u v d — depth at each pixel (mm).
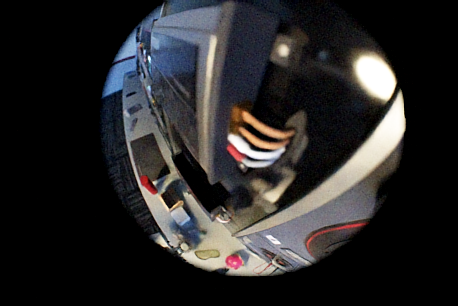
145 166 749
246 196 242
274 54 98
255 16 65
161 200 604
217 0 117
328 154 102
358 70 65
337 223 112
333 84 82
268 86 121
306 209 125
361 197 86
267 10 89
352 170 79
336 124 90
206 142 133
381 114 63
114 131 1700
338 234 112
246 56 84
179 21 101
